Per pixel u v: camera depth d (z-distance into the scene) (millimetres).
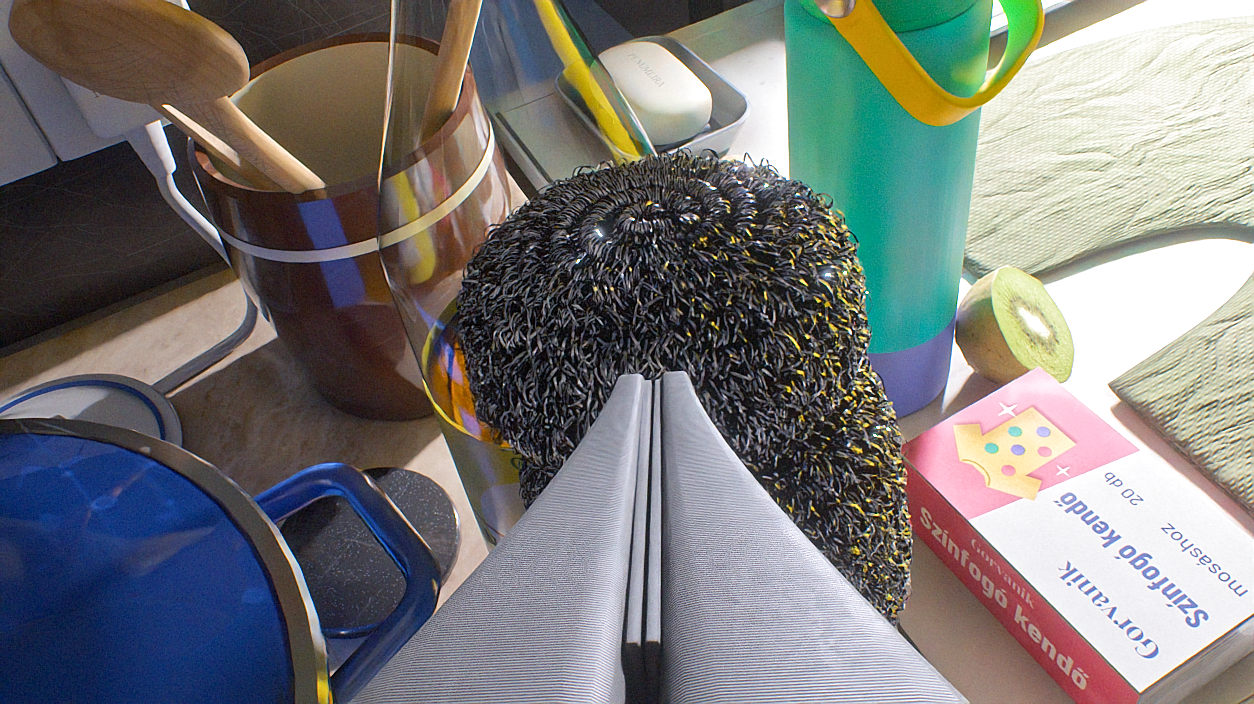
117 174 508
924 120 368
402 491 436
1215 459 458
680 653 82
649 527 106
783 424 197
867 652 79
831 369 197
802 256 203
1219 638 370
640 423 136
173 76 258
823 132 400
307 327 423
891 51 355
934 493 427
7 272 513
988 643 421
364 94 469
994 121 632
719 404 193
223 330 527
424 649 84
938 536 440
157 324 536
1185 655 366
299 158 477
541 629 86
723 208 208
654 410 140
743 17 758
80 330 541
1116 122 614
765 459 209
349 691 276
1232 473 452
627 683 84
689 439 126
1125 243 553
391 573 409
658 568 97
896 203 410
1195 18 688
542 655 82
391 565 411
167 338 528
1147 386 486
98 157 500
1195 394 480
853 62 372
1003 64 389
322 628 399
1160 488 411
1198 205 561
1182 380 486
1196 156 584
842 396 204
